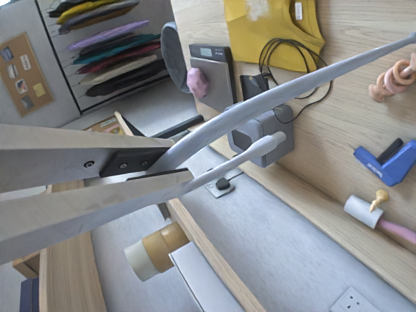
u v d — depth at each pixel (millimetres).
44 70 1730
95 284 541
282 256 565
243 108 80
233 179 872
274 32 521
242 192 804
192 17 864
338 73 99
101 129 1620
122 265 642
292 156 739
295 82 88
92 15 1379
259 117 616
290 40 490
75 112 2063
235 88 844
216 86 892
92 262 617
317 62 467
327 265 505
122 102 2139
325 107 526
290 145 695
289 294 474
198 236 367
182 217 409
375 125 415
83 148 56
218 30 762
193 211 779
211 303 293
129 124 1063
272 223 664
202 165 990
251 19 558
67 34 1700
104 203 51
